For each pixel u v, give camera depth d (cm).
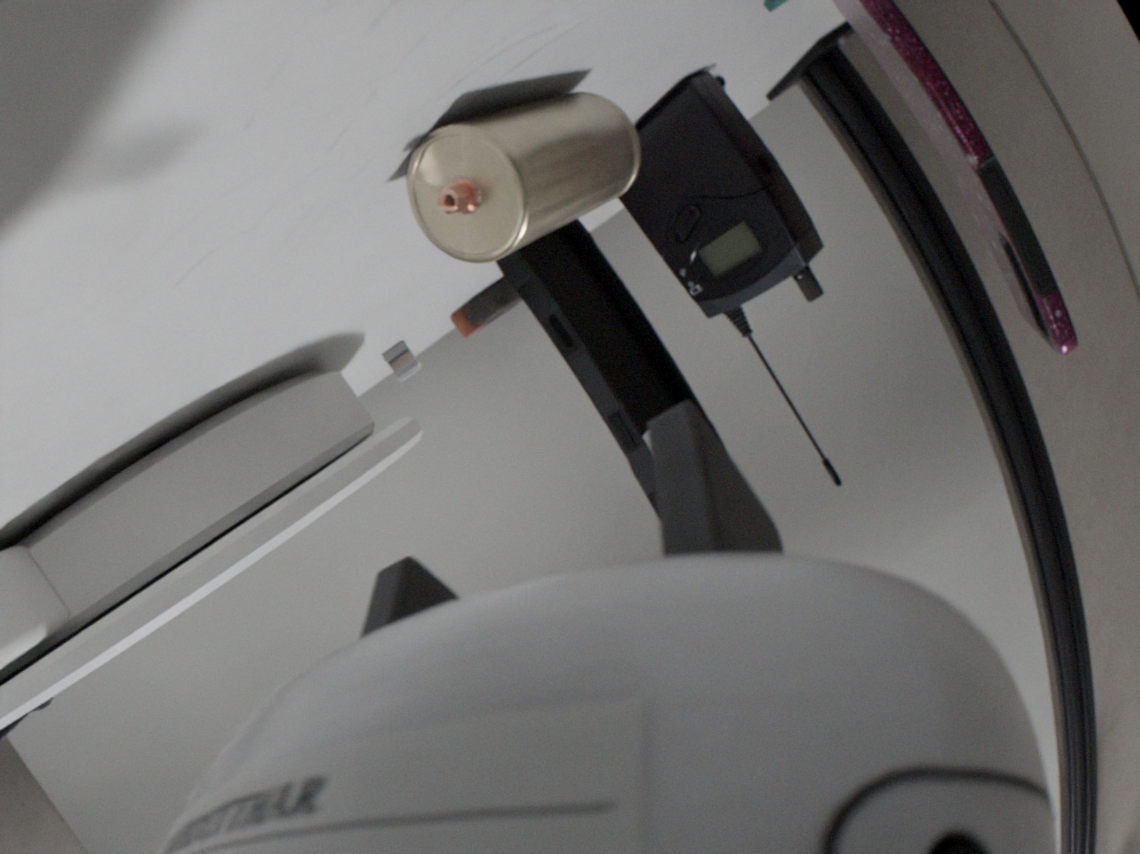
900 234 50.0
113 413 18.9
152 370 17.4
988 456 45.1
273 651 88.0
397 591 7.7
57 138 6.9
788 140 48.9
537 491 70.2
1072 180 31.3
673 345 60.4
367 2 7.3
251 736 5.2
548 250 30.7
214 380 22.6
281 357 25.7
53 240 8.9
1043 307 11.5
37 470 19.5
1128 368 32.3
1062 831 46.0
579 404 66.1
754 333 56.1
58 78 6.1
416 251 22.3
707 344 58.7
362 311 26.7
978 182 12.1
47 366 13.0
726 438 60.0
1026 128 34.1
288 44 7.4
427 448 74.2
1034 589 48.1
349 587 81.8
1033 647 44.5
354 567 81.0
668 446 5.1
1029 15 22.9
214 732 94.5
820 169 48.1
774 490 58.7
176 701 95.9
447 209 12.7
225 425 25.3
